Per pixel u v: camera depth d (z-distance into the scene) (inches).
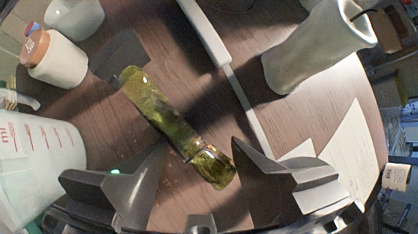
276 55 5.15
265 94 6.22
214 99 5.98
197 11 5.80
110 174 2.05
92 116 5.41
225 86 6.08
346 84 6.92
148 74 5.83
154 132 5.63
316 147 6.25
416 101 32.34
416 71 16.55
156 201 5.34
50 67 3.36
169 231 5.23
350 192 6.21
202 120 5.85
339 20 2.10
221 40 6.28
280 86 5.79
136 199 2.66
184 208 5.42
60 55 3.59
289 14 6.95
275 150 6.02
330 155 6.22
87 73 5.54
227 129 5.91
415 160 22.19
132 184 2.57
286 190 2.07
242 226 5.54
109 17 5.91
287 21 6.85
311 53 3.48
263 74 6.31
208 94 5.98
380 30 19.02
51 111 5.13
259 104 6.14
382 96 30.91
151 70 5.85
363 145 6.64
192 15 5.75
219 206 5.56
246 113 5.85
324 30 2.63
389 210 19.38
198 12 5.80
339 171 6.22
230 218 5.54
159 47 5.98
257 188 3.08
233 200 5.64
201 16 5.79
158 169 4.00
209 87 6.01
